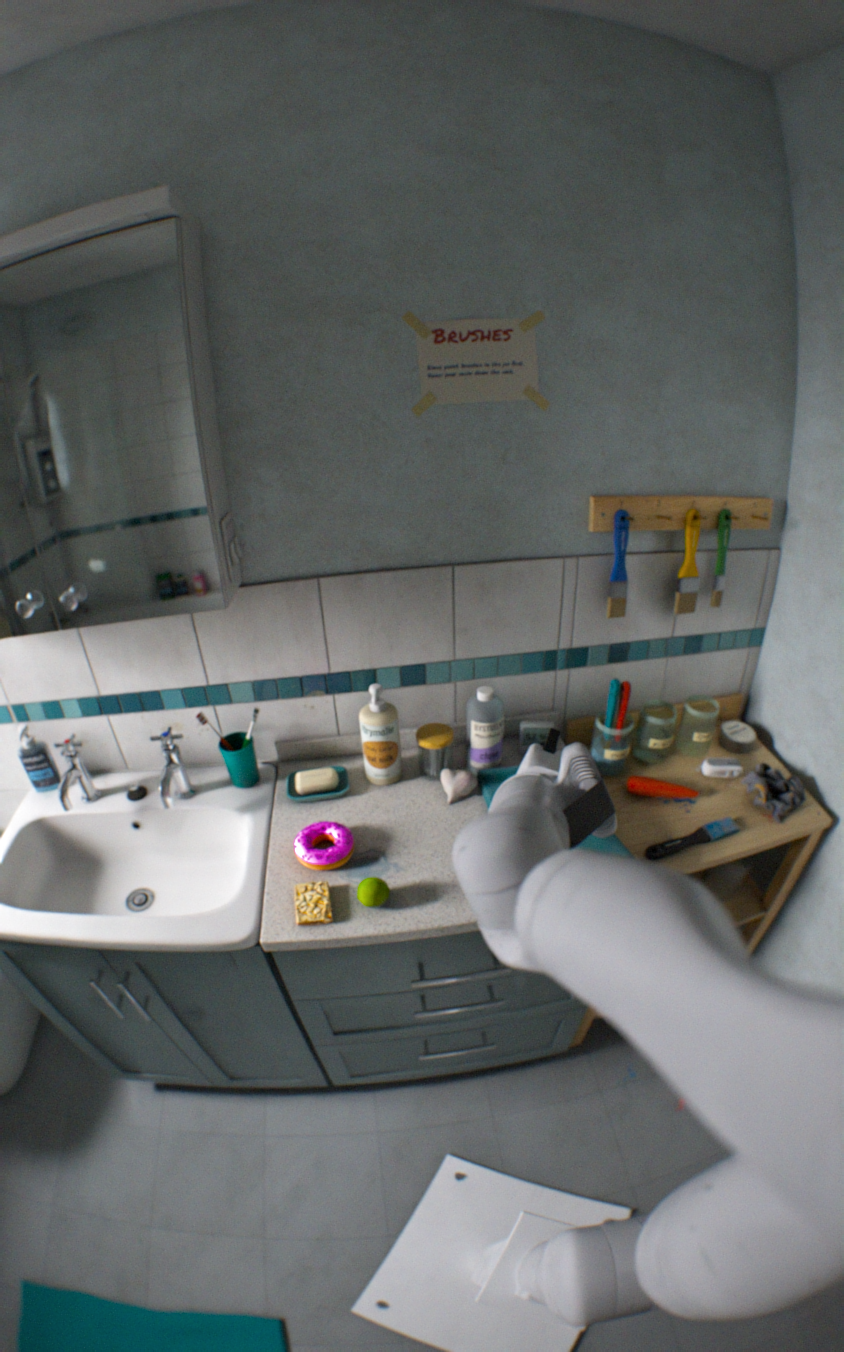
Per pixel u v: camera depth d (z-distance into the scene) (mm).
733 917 1059
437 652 1093
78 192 616
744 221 722
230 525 889
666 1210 149
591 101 612
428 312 805
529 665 1129
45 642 991
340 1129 1083
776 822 926
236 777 1075
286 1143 1041
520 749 1130
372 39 538
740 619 1134
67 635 991
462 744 1186
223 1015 914
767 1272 79
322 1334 563
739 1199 113
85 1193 818
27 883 936
